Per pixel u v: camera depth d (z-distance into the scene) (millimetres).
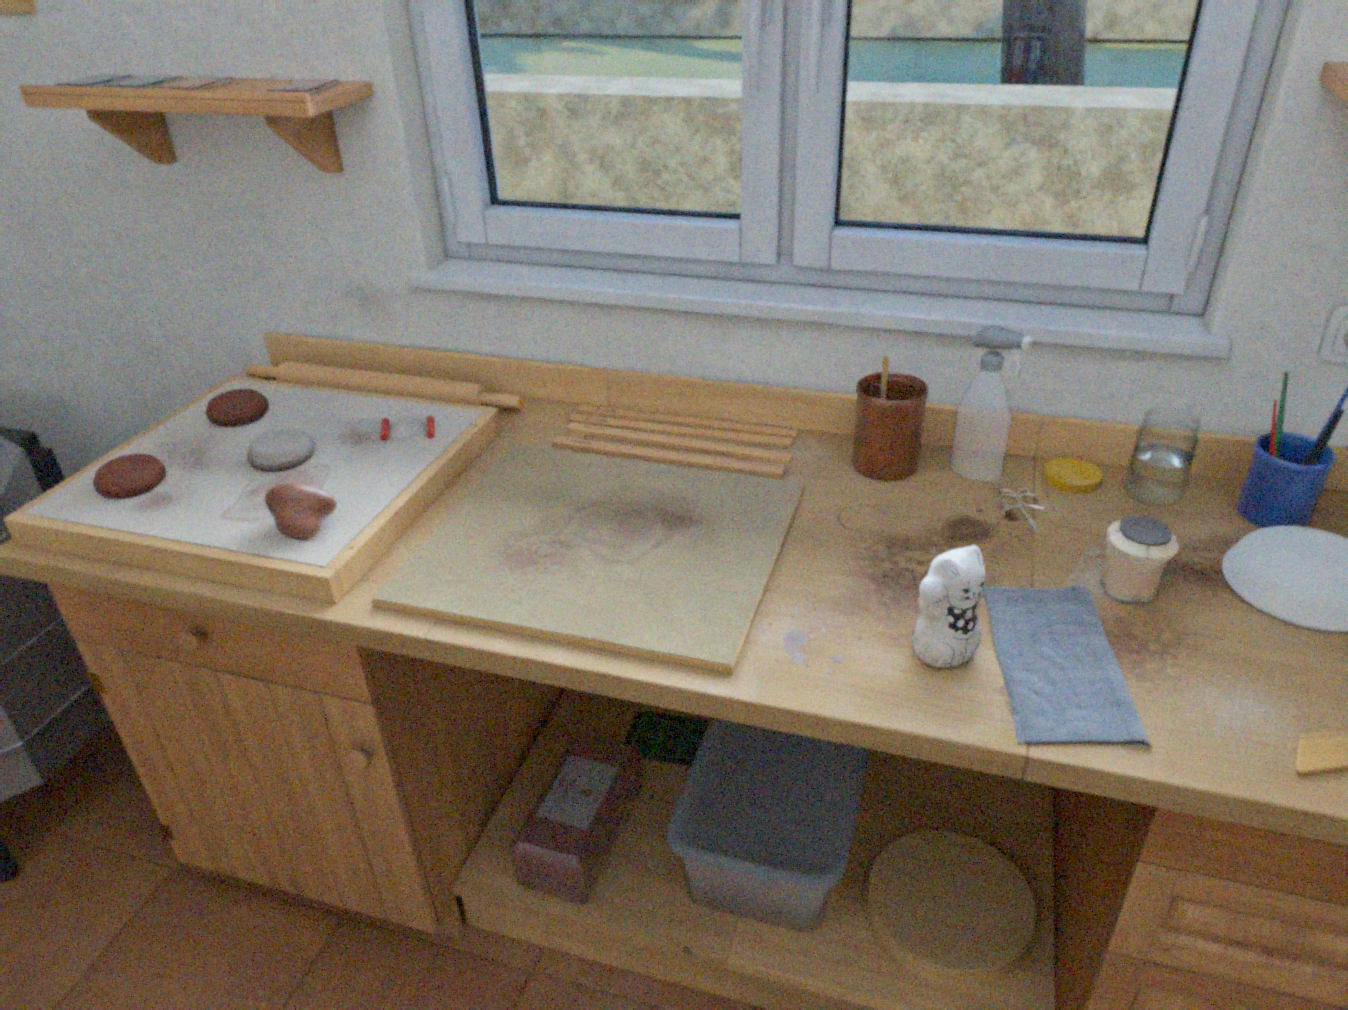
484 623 1277
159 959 1847
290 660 1458
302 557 1345
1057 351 1529
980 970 1573
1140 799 1053
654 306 1677
